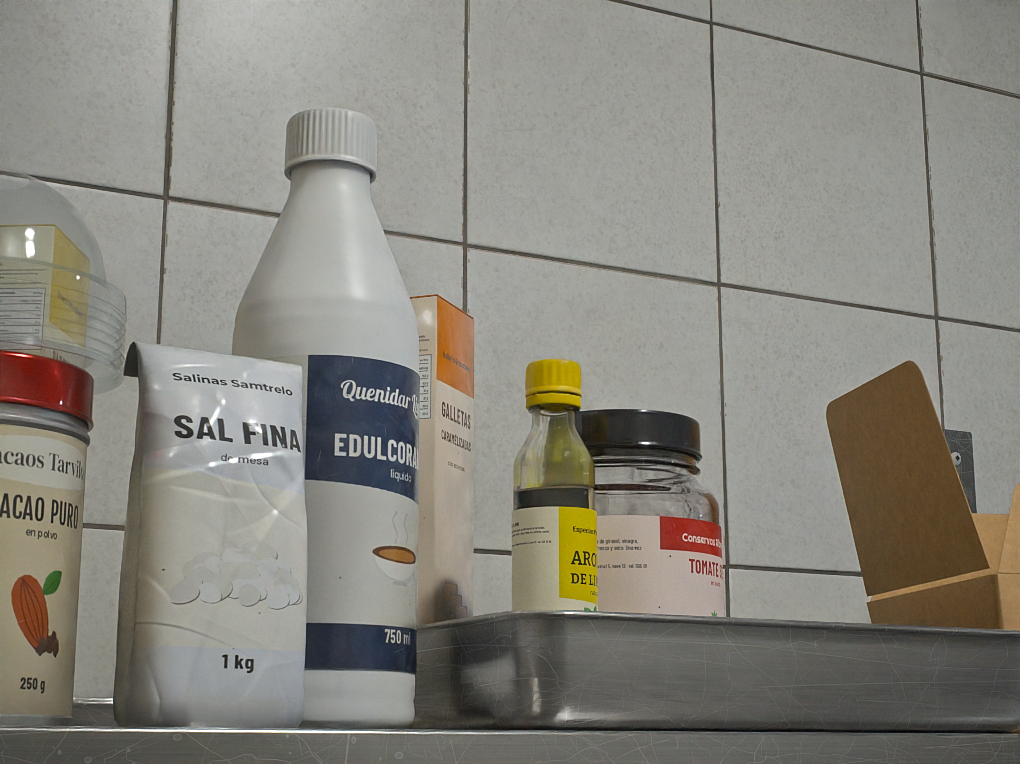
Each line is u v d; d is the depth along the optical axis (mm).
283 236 687
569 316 1110
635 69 1177
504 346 1082
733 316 1175
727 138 1204
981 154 1322
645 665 642
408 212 1069
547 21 1150
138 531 581
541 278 1106
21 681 537
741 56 1225
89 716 885
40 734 513
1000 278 1304
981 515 960
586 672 629
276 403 602
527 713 624
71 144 972
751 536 1144
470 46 1117
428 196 1078
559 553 656
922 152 1292
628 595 698
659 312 1145
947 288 1276
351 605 638
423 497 798
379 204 1060
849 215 1244
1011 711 724
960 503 801
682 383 1143
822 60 1262
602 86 1161
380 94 1076
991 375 1279
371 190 1059
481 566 1043
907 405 833
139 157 991
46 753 512
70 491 566
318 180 696
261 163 1027
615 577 700
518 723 629
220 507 575
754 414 1166
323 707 627
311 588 636
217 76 1025
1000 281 1304
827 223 1232
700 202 1180
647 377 1130
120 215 978
